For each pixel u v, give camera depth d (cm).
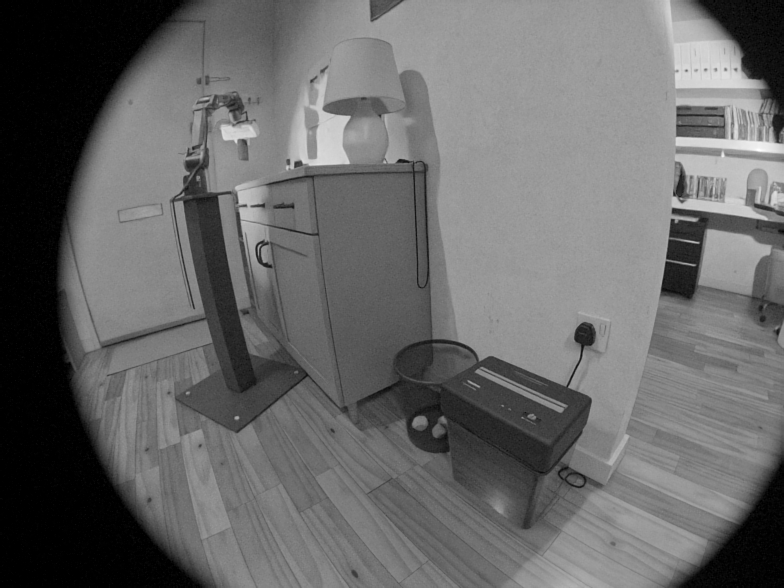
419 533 69.5
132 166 148.3
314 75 146.9
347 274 92.6
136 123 143.1
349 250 91.5
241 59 176.4
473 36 77.8
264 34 180.8
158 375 130.8
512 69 73.0
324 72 138.5
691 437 89.7
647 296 63.6
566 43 61.2
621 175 61.8
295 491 80.0
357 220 91.2
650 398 113.1
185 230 181.2
